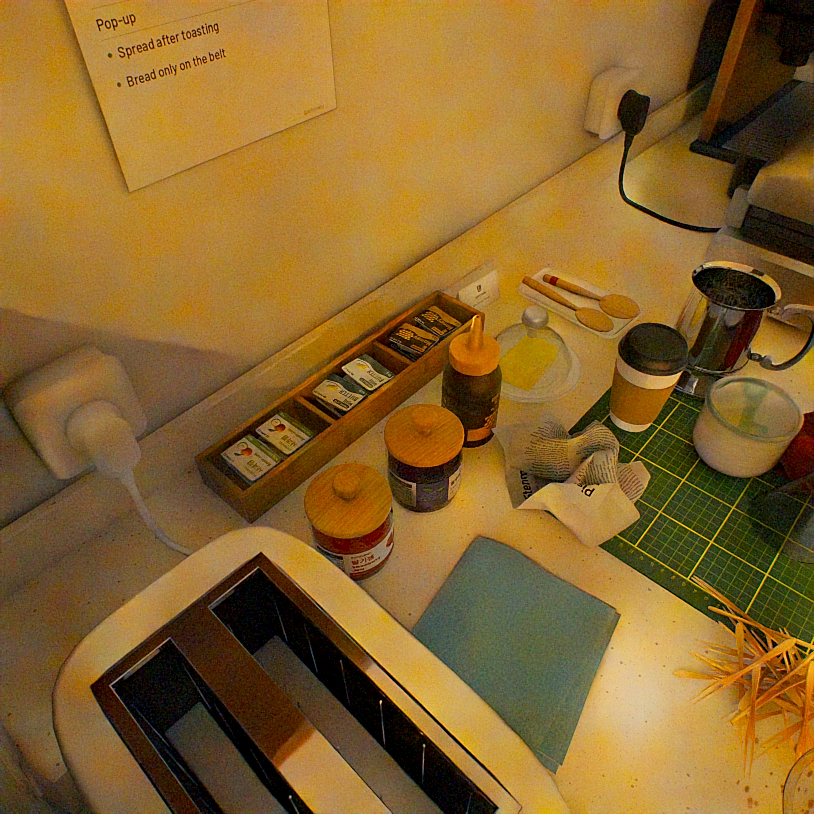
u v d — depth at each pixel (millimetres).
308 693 376
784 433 616
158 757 288
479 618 512
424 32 625
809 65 1459
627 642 520
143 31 426
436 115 697
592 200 1028
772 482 630
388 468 583
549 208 973
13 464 512
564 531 594
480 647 503
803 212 698
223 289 589
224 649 322
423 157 715
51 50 395
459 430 572
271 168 564
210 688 309
